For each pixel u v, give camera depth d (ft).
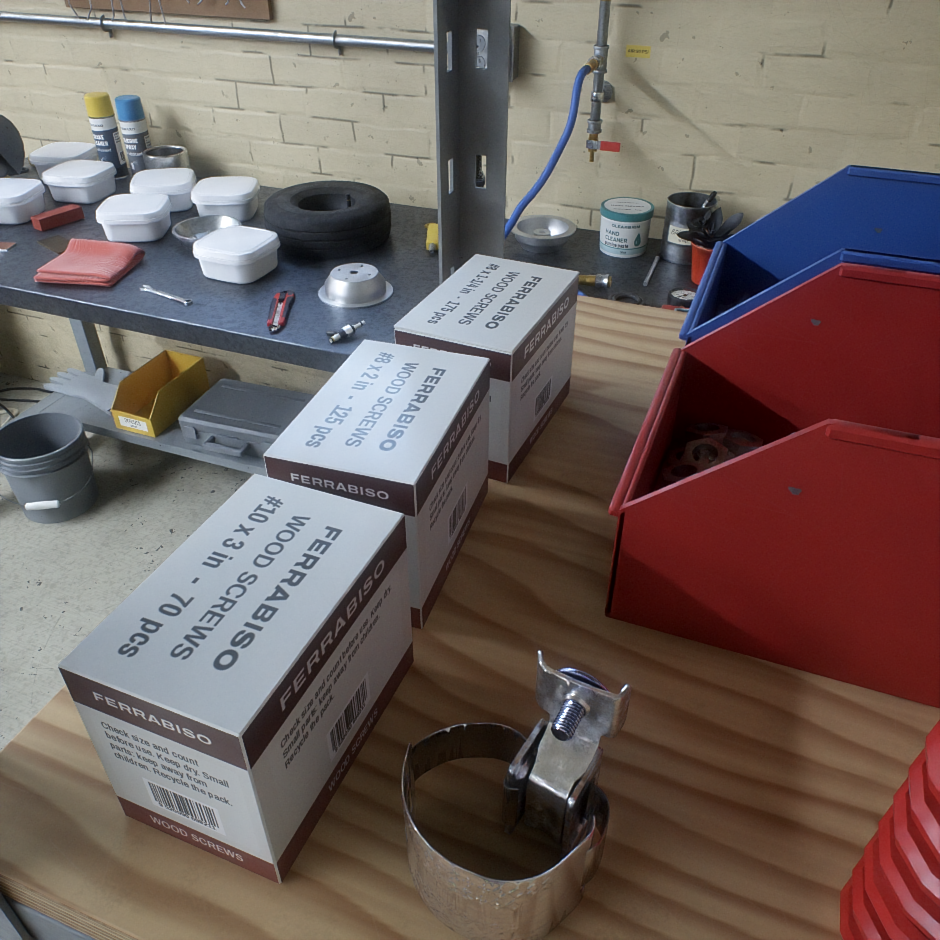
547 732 0.830
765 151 5.539
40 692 6.203
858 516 0.885
